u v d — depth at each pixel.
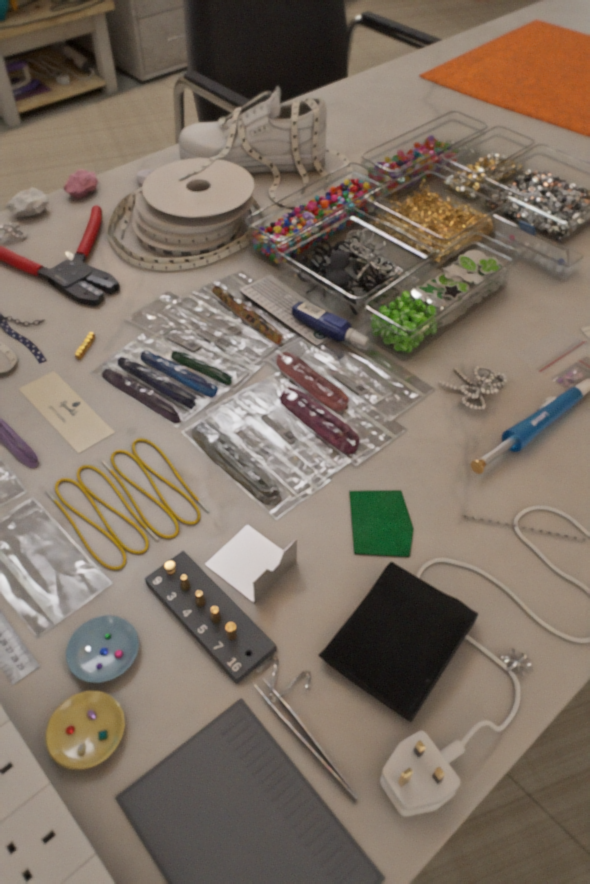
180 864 0.529
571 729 1.355
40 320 0.929
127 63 3.161
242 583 0.682
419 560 0.701
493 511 0.740
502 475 0.771
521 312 0.951
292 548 0.674
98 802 0.558
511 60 1.470
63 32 2.841
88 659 0.630
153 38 3.070
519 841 1.232
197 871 0.526
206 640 0.634
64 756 0.575
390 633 0.629
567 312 0.951
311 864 0.530
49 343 0.904
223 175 1.060
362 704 0.609
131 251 1.020
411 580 0.664
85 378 0.864
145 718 0.600
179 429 0.811
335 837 0.541
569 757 1.322
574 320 0.941
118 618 0.647
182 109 1.694
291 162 1.169
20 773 0.544
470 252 0.977
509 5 3.820
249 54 1.750
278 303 0.951
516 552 0.708
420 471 0.774
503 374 0.843
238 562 0.697
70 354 0.891
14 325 0.926
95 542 0.712
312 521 0.730
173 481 0.763
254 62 1.770
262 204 1.119
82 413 0.825
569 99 1.355
